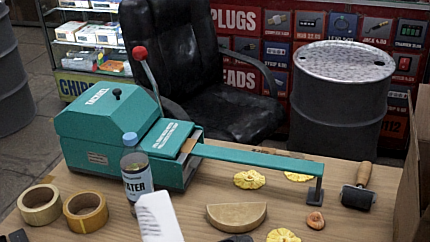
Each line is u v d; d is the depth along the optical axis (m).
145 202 0.234
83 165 1.072
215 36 2.091
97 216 0.909
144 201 0.235
